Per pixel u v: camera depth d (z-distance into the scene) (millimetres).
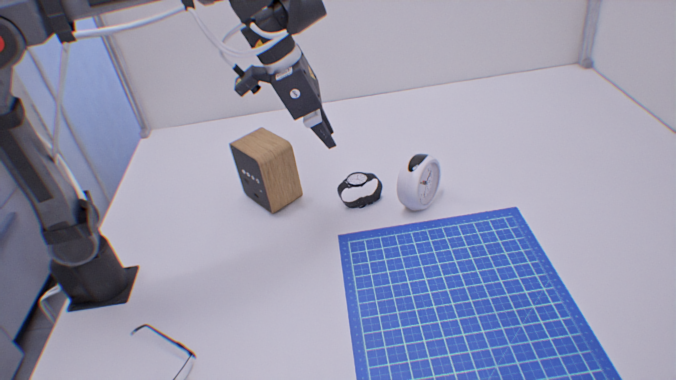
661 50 912
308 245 790
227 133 1125
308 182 930
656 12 909
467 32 1117
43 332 1890
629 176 826
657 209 755
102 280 719
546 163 884
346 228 811
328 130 732
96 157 2123
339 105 1167
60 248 656
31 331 1902
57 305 1996
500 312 638
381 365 598
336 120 1110
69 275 710
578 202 791
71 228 643
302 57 693
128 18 1027
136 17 1027
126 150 2616
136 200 954
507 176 868
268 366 620
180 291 744
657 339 581
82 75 2264
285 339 649
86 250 672
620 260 684
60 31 523
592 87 1085
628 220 744
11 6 493
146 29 1044
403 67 1153
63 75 561
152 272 785
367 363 603
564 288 655
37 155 601
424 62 1151
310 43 1097
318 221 835
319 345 635
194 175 1000
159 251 824
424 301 668
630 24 991
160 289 752
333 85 1164
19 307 1797
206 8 1030
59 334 705
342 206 859
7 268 1766
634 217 748
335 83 1161
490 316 635
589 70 1151
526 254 712
